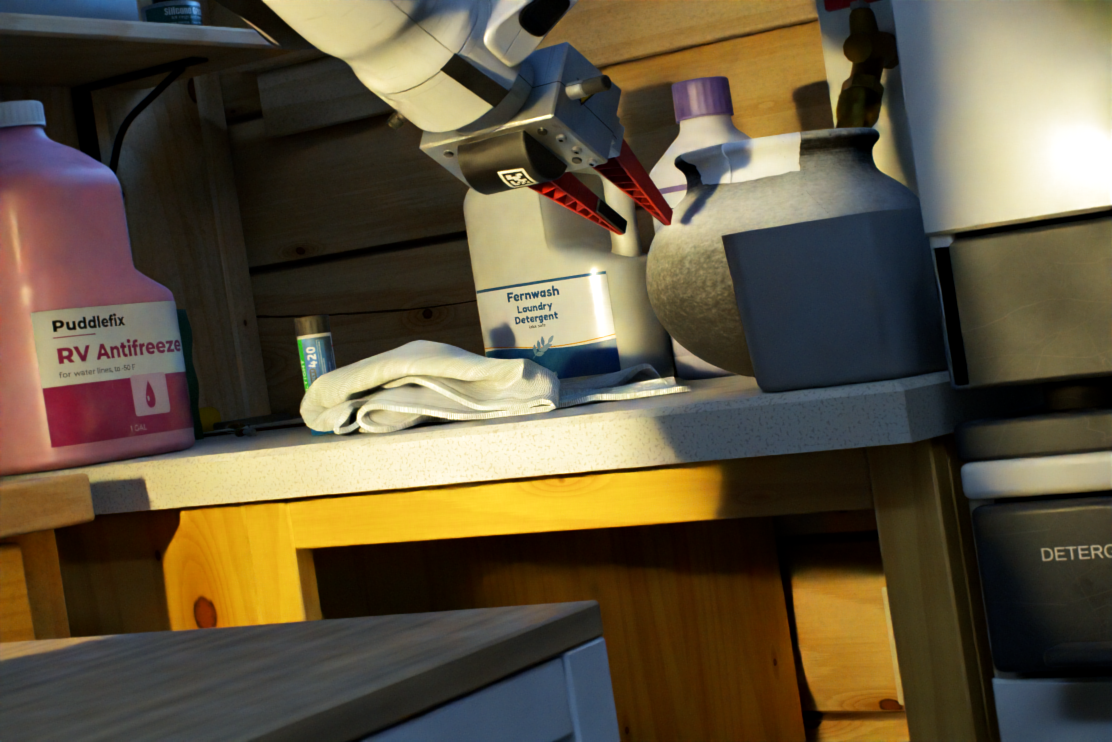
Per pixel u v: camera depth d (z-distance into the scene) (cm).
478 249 186.4
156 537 151.6
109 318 157.8
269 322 235.7
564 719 84.7
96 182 158.6
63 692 81.2
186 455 150.8
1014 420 112.4
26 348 154.0
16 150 158.7
